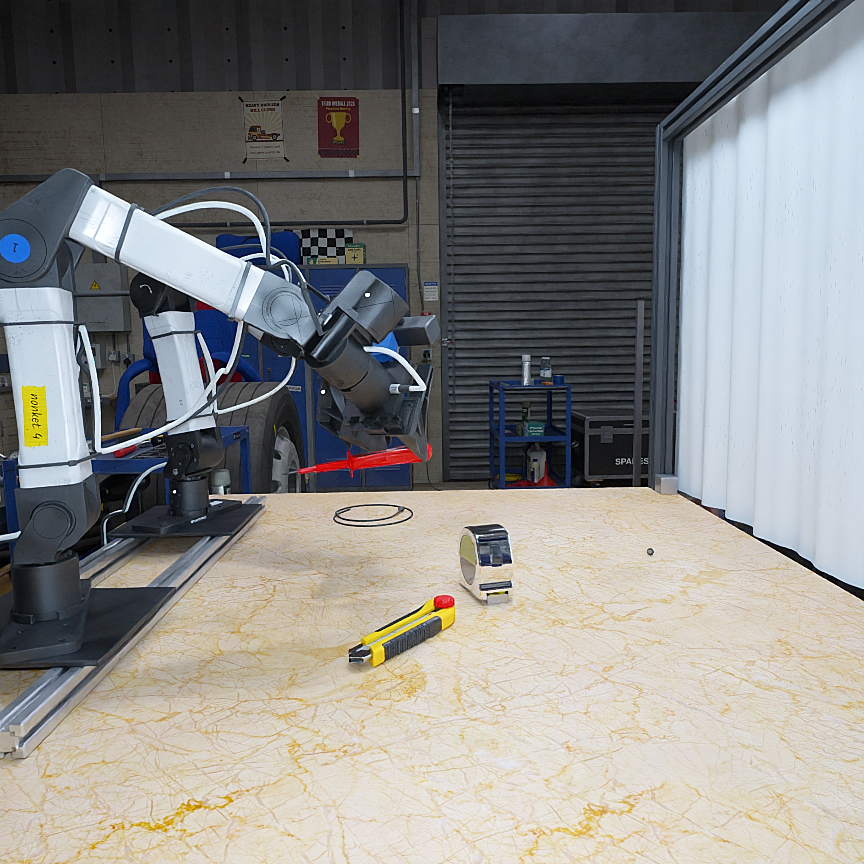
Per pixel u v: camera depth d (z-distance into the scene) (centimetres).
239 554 107.3
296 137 554.8
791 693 62.2
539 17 514.0
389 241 565.4
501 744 54.9
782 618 79.0
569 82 519.8
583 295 581.2
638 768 51.6
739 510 121.6
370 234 564.5
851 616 79.3
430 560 102.7
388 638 71.0
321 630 77.8
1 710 61.5
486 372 587.7
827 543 93.9
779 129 104.2
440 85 556.7
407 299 527.4
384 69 554.2
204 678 66.8
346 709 60.7
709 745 54.3
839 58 89.9
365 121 554.0
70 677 61.1
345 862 42.6
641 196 572.1
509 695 62.6
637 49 517.6
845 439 89.7
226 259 70.5
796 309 102.0
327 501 143.6
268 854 43.4
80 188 64.8
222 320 363.9
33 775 51.9
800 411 101.8
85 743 56.1
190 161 555.9
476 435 594.3
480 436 594.1
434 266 568.3
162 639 76.1
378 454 87.2
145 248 68.7
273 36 553.3
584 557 102.9
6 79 557.6
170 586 84.7
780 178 104.2
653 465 148.5
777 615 79.9
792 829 44.8
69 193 64.6
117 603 77.2
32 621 69.1
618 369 589.2
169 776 51.5
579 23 514.9
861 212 85.7
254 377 370.6
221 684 65.6
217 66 555.9
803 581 91.1
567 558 102.6
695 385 140.0
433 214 563.5
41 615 69.7
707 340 132.6
